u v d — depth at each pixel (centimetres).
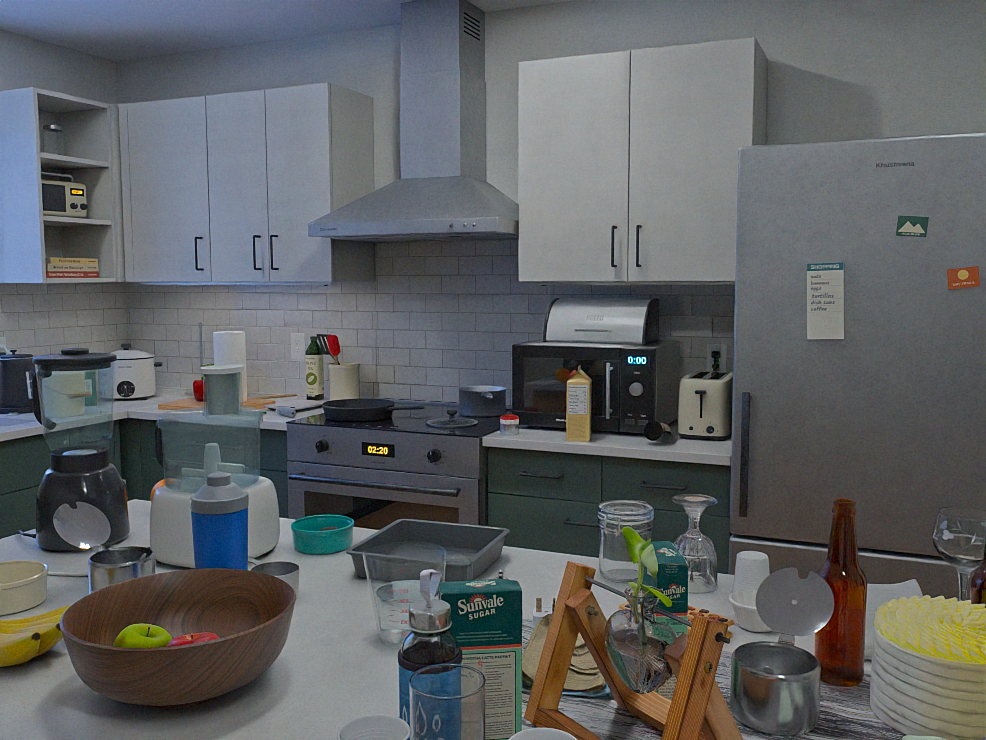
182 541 157.4
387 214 318.8
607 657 104.2
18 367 345.3
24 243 355.4
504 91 345.2
